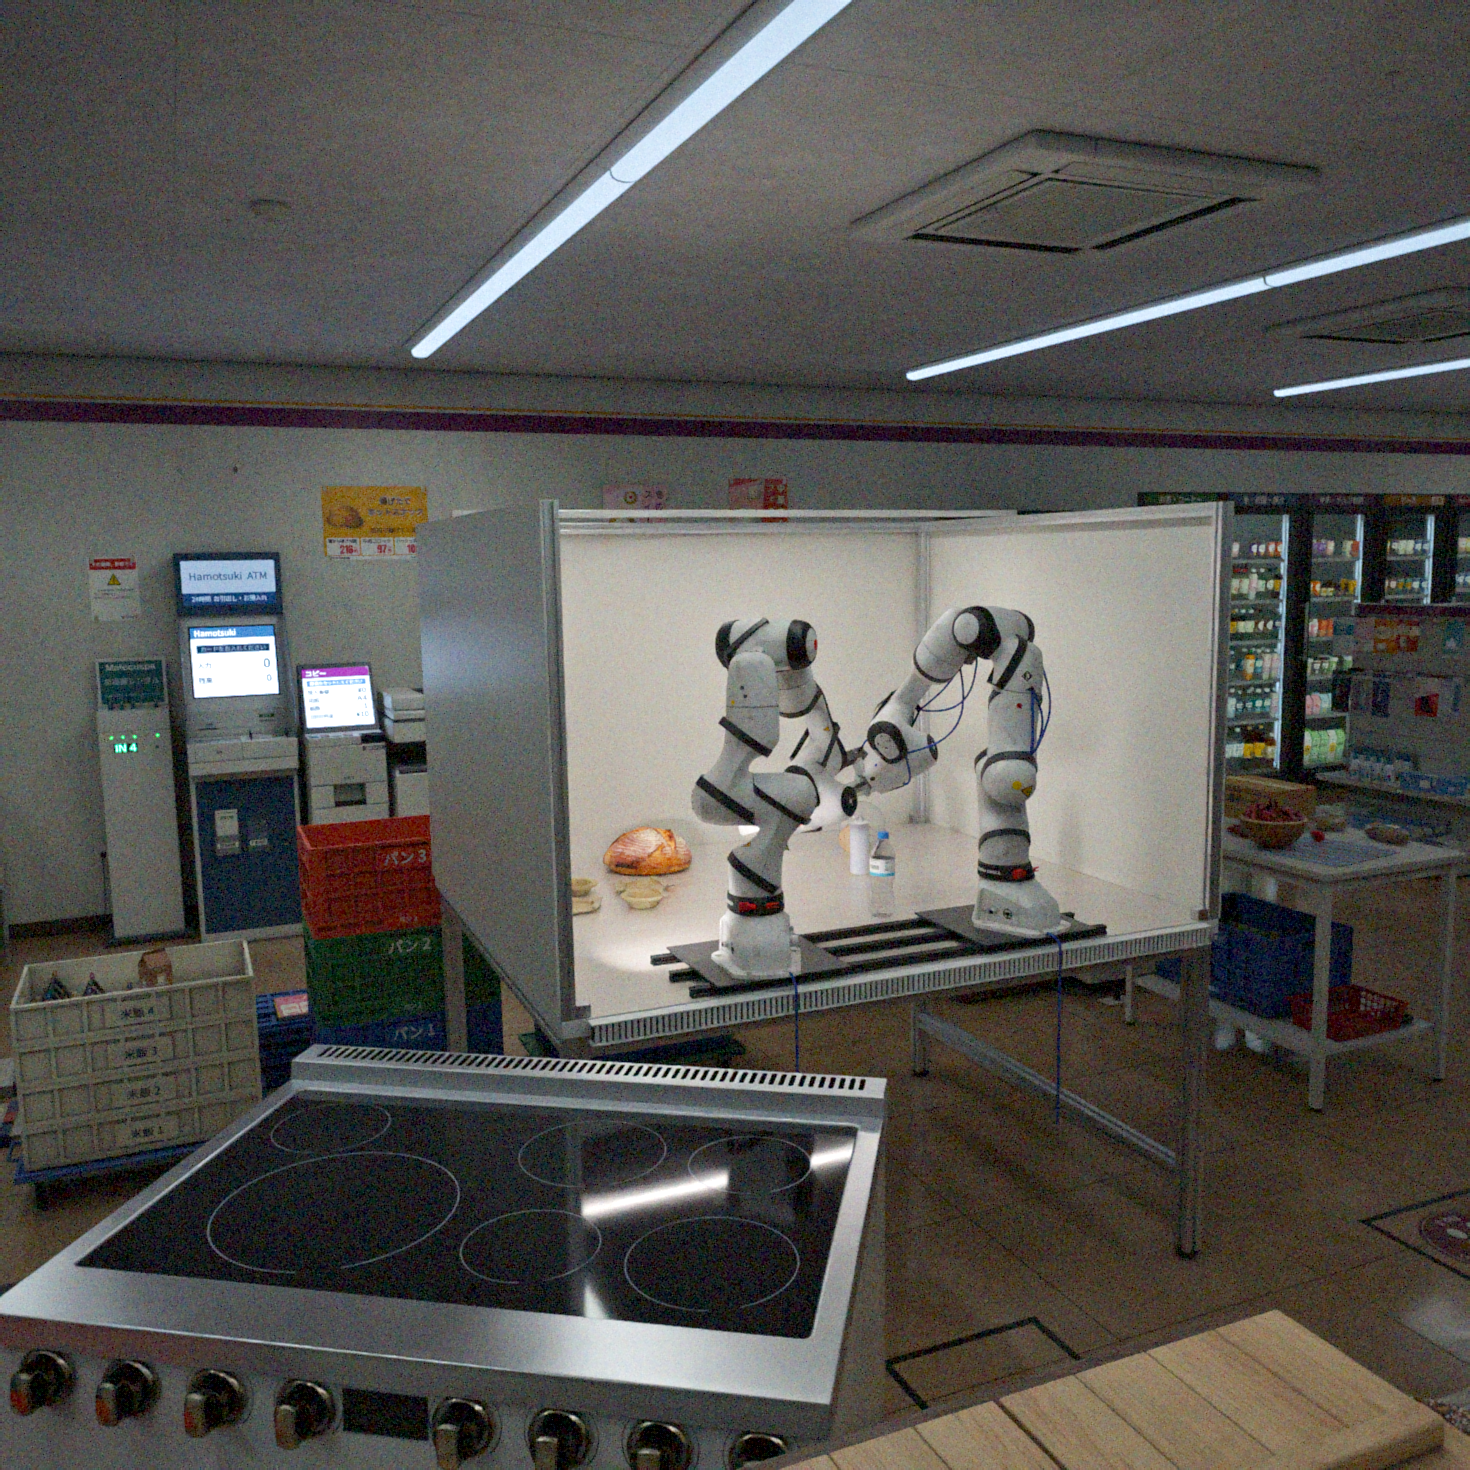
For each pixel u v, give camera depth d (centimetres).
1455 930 578.4
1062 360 655.5
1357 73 269.3
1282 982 420.9
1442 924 407.8
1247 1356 105.9
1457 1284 299.6
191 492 612.0
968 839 391.0
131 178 326.1
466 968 384.6
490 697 275.0
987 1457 94.6
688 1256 146.4
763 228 385.9
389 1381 128.7
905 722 315.0
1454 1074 419.6
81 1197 353.1
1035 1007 488.9
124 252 401.1
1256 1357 105.8
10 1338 137.1
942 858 366.8
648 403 695.8
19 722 594.5
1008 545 367.7
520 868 260.1
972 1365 272.7
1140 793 323.5
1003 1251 317.3
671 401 700.8
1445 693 668.4
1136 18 239.8
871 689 406.9
